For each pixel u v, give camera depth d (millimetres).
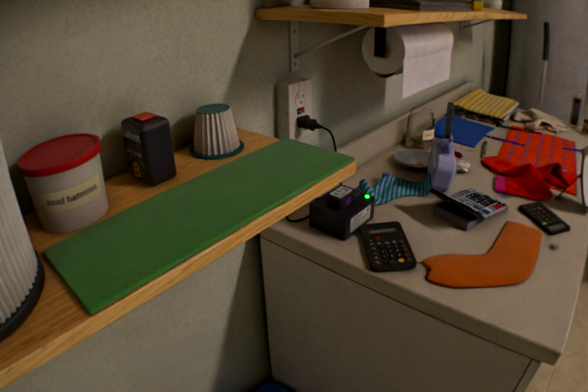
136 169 527
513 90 1860
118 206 480
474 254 708
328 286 758
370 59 813
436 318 620
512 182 940
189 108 635
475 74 1745
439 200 885
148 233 415
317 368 894
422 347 660
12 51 384
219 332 858
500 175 991
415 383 704
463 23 1467
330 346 828
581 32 1494
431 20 650
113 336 635
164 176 528
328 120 941
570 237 734
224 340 880
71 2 426
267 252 842
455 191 920
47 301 326
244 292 886
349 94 978
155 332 711
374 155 1091
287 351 948
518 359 537
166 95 594
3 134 410
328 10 586
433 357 652
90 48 473
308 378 938
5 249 288
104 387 640
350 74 956
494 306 587
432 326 629
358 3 614
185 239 406
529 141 1199
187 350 793
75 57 461
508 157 1083
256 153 596
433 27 874
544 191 884
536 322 544
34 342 279
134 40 521
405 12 591
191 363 814
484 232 768
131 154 521
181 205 466
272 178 523
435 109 1353
